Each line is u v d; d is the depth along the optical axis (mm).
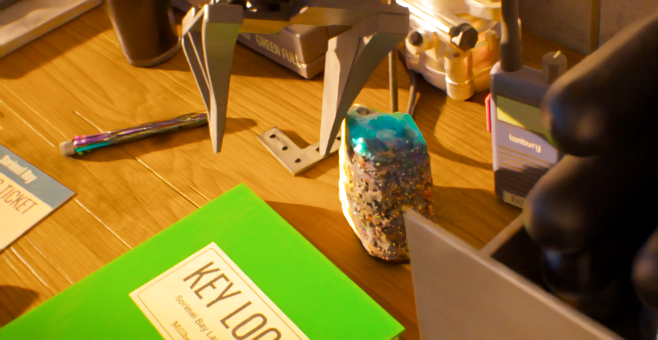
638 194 271
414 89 786
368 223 636
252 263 649
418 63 798
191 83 849
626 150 268
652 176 273
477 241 660
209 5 510
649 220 290
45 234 729
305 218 701
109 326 624
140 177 763
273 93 821
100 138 792
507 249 299
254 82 837
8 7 974
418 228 253
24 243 724
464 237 665
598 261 280
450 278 255
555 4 802
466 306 257
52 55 919
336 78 604
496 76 609
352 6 532
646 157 269
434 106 777
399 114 620
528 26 843
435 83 785
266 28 600
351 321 600
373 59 570
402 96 792
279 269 641
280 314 612
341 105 594
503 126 633
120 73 878
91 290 651
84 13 970
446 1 730
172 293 638
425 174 613
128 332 618
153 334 614
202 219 689
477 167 716
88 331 624
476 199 691
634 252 289
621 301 307
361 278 650
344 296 616
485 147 731
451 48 751
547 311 227
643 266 242
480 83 773
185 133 797
